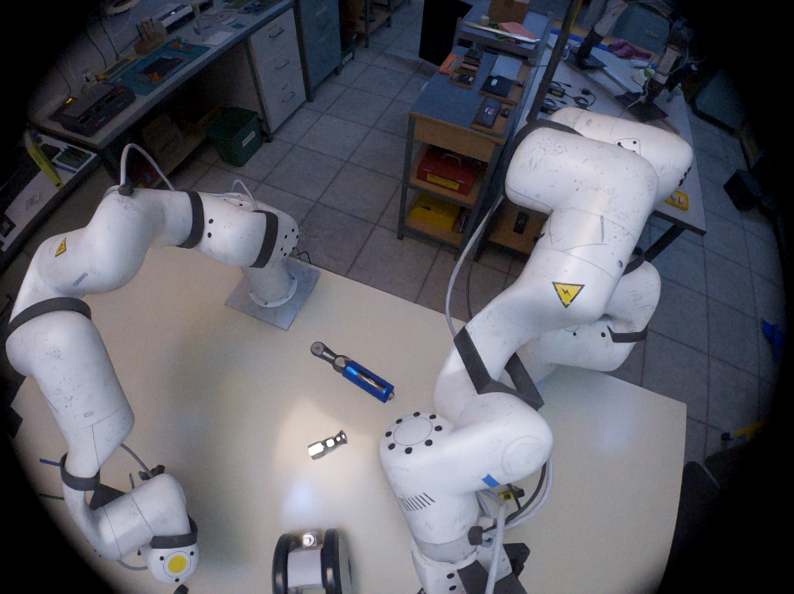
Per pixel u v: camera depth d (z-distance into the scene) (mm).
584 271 294
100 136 1287
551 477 326
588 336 533
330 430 753
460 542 310
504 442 287
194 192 538
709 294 1908
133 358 811
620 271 302
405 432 320
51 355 326
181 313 875
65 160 1207
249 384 795
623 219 291
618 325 531
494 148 1305
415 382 811
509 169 356
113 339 832
